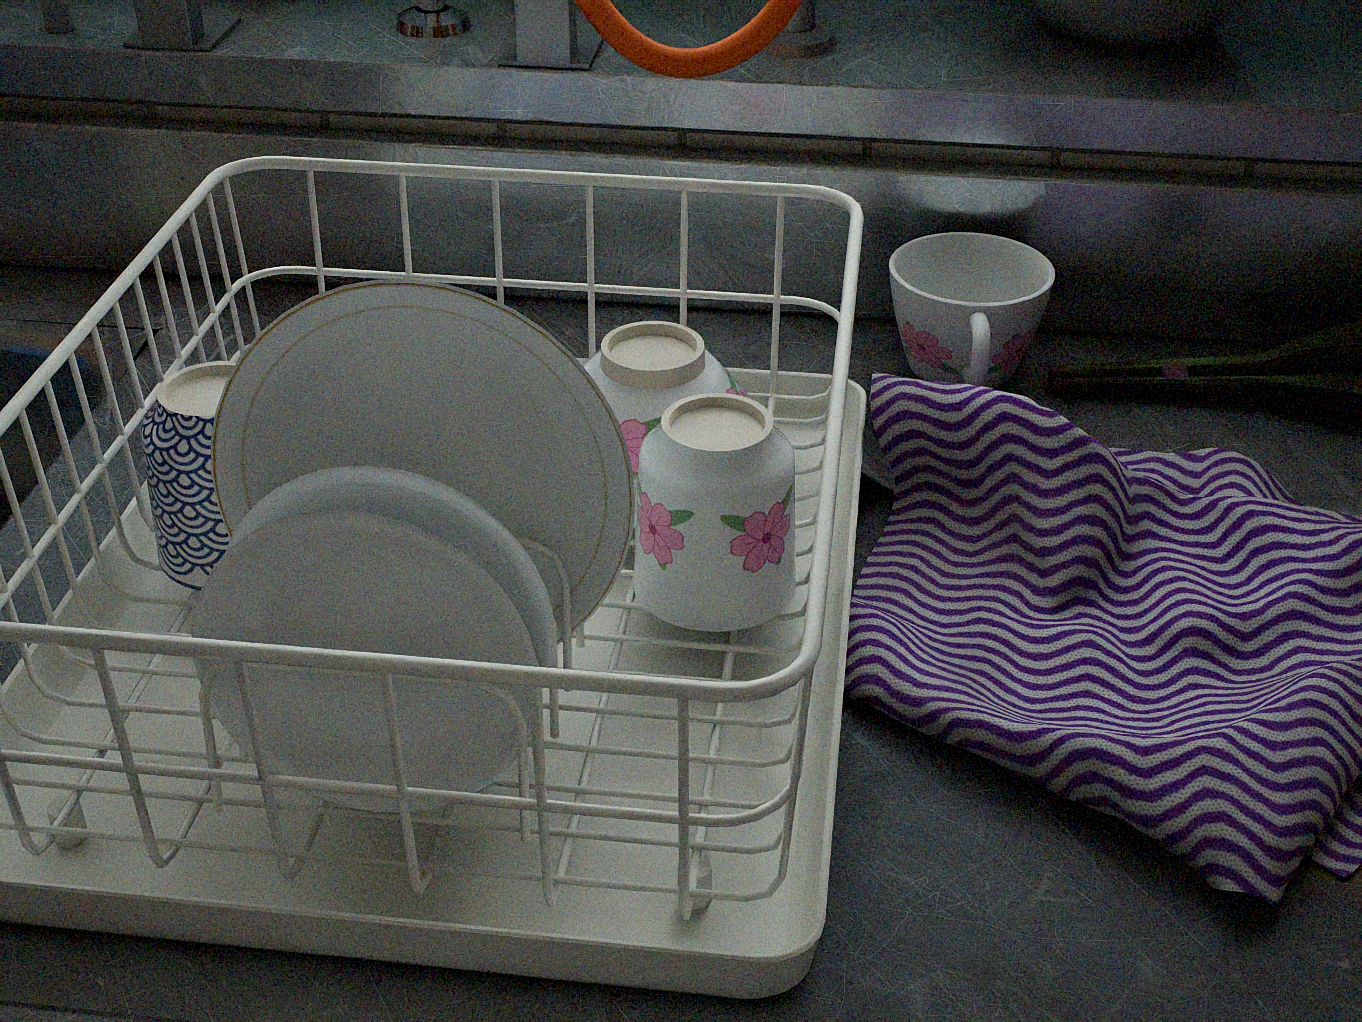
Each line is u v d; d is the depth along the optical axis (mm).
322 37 973
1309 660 710
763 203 942
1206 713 680
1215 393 907
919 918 608
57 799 627
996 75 926
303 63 946
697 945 592
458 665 515
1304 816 623
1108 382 896
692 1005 576
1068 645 722
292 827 638
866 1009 575
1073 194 917
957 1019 571
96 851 628
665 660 718
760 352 943
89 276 1016
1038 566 759
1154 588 750
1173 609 733
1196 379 891
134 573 763
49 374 661
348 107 957
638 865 623
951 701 677
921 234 941
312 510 600
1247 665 716
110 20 996
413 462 652
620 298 986
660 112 936
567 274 982
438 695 602
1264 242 918
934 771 669
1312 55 953
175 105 974
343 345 632
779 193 804
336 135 960
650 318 975
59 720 687
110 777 660
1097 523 757
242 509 658
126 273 727
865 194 932
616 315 978
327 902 608
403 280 609
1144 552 775
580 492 645
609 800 650
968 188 922
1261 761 630
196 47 954
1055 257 938
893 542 792
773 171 931
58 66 966
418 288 609
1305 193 901
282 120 971
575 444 637
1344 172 910
